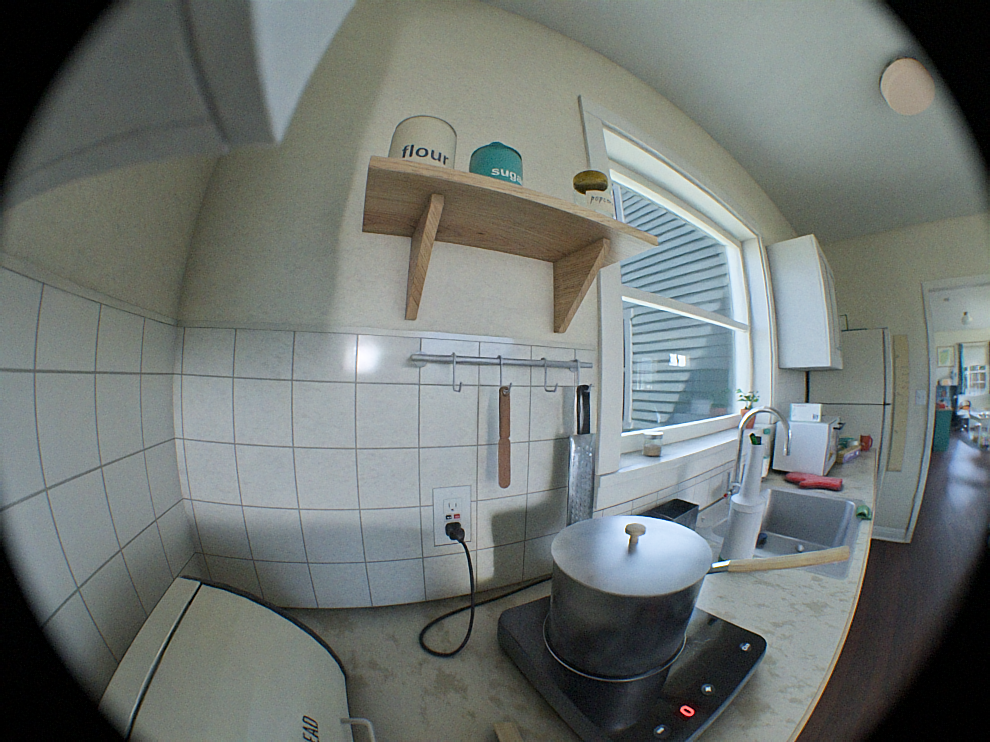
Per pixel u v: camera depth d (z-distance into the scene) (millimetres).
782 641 247
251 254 420
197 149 53
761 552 540
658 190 1032
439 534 535
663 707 188
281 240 443
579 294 583
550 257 630
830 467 908
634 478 708
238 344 409
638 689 228
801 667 171
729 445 932
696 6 473
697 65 749
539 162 665
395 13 510
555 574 356
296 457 443
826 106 589
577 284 585
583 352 681
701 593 465
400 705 250
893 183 682
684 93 929
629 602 265
